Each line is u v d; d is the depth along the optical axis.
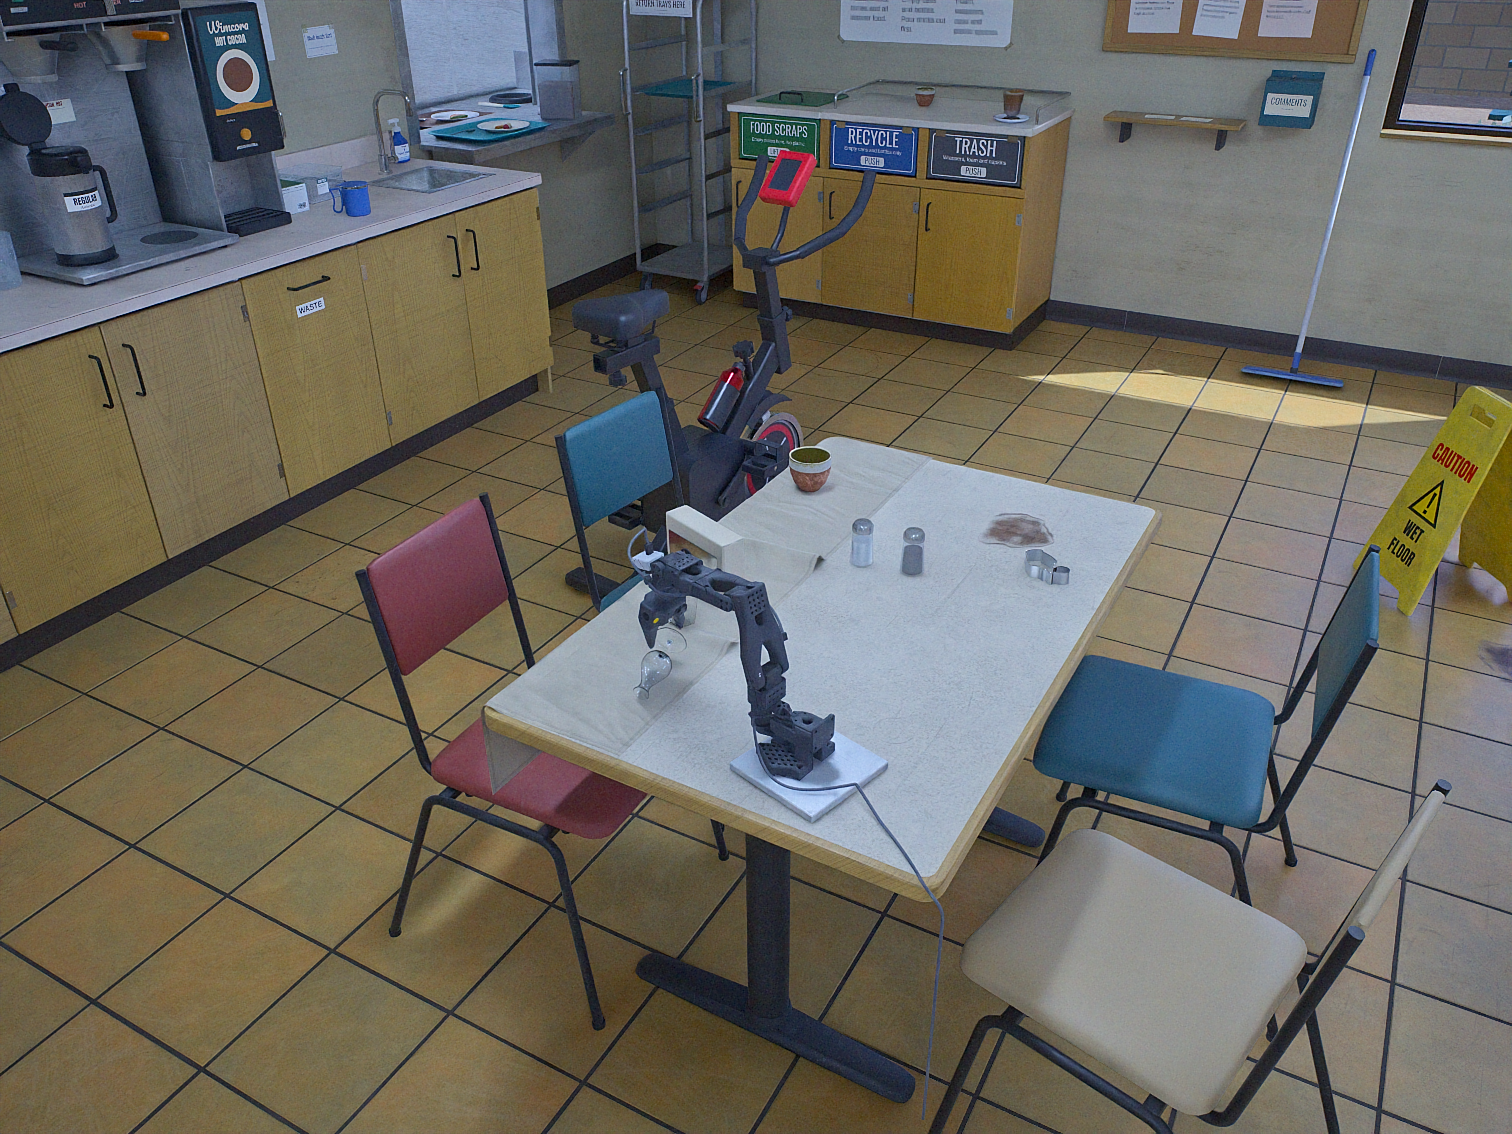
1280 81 4.714
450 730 2.970
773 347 3.569
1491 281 4.767
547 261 5.849
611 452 2.668
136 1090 2.084
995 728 1.756
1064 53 5.178
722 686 1.854
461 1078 2.100
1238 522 3.903
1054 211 5.392
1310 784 2.766
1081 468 4.274
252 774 2.828
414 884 2.510
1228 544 3.773
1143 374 5.089
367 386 4.015
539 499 4.092
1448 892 2.469
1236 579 3.583
